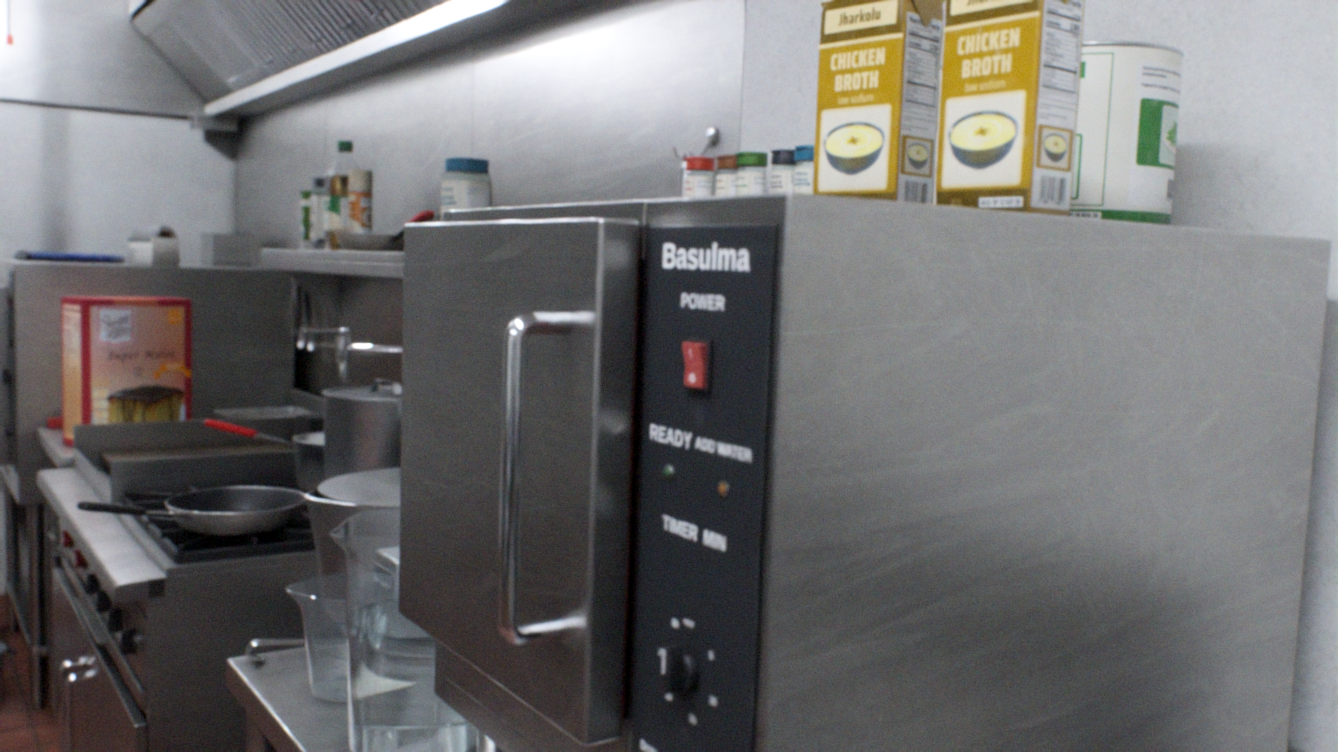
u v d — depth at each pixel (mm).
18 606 4040
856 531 778
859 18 1005
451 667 1168
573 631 871
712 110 2009
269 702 1432
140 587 2044
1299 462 1092
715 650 787
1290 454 1082
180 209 4628
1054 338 874
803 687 765
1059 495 896
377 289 3153
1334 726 1163
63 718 2591
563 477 879
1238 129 1233
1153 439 958
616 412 849
